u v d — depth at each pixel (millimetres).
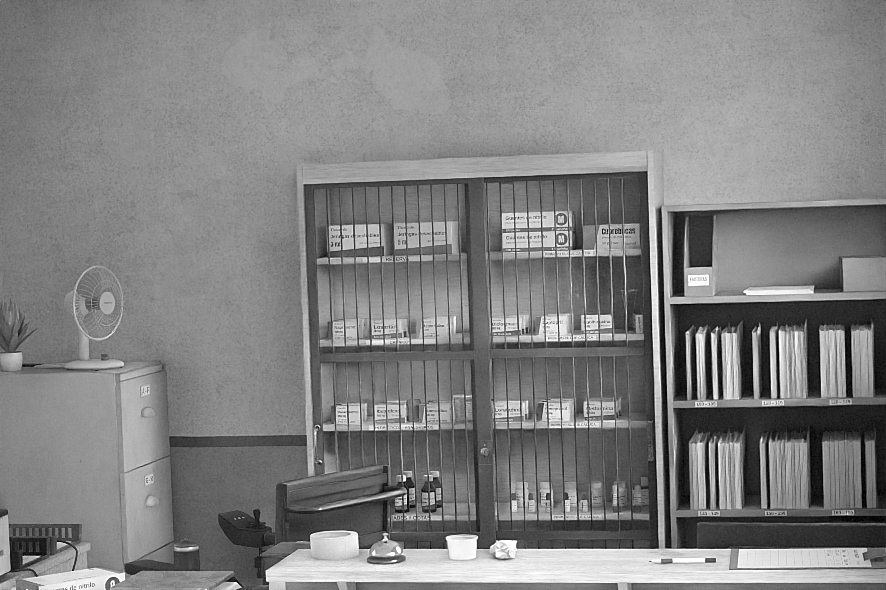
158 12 7025
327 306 6835
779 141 6613
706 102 6655
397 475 6696
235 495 7057
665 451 6486
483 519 6503
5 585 5930
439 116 6840
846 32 6550
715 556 4129
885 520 6578
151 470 6872
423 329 6521
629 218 6697
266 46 6952
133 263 7090
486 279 6462
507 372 6808
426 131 6852
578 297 6746
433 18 6827
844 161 6573
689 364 6381
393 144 6877
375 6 6866
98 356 7135
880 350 6554
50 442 6657
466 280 6821
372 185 6523
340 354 6573
